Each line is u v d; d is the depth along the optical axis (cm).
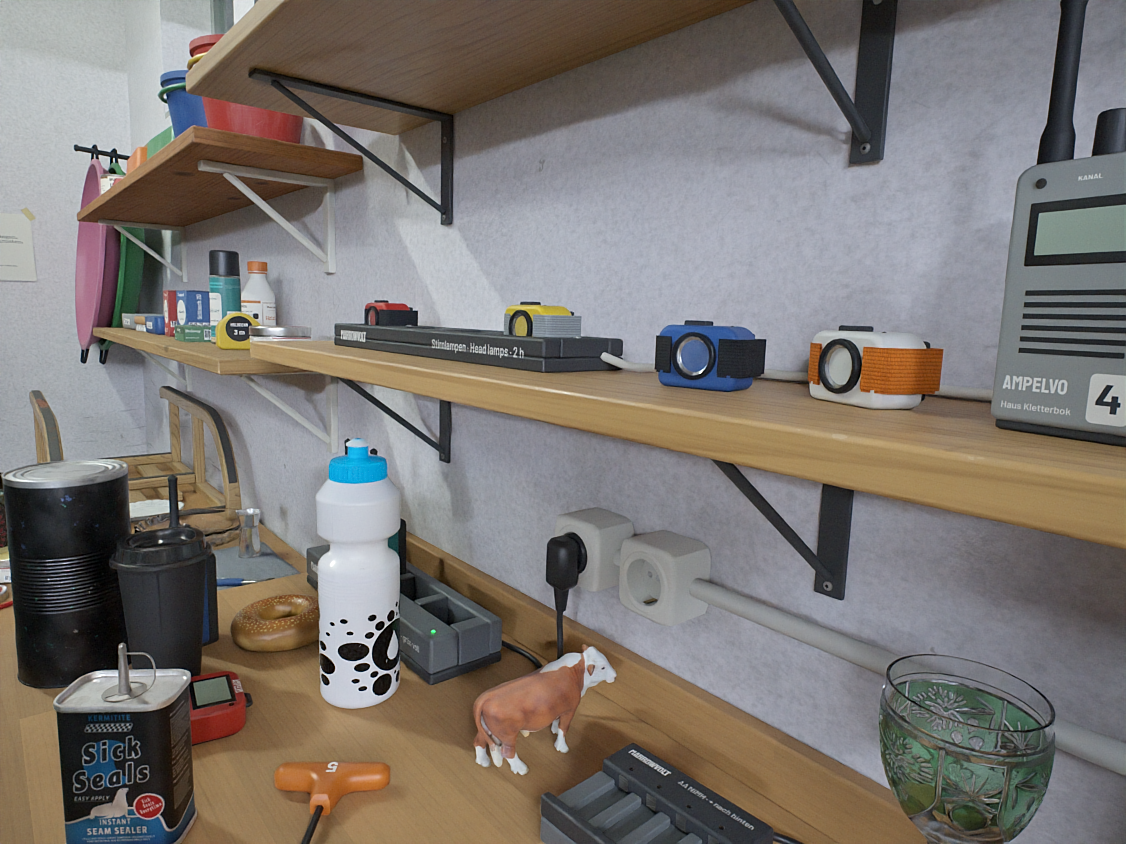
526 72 69.0
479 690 68.4
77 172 233.8
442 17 56.7
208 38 95.7
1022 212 29.6
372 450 84.6
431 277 91.7
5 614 104.0
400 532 83.4
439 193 88.8
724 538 58.0
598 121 66.1
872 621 48.7
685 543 59.1
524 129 74.8
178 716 47.3
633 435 37.1
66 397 239.5
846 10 47.3
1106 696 38.7
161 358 226.5
